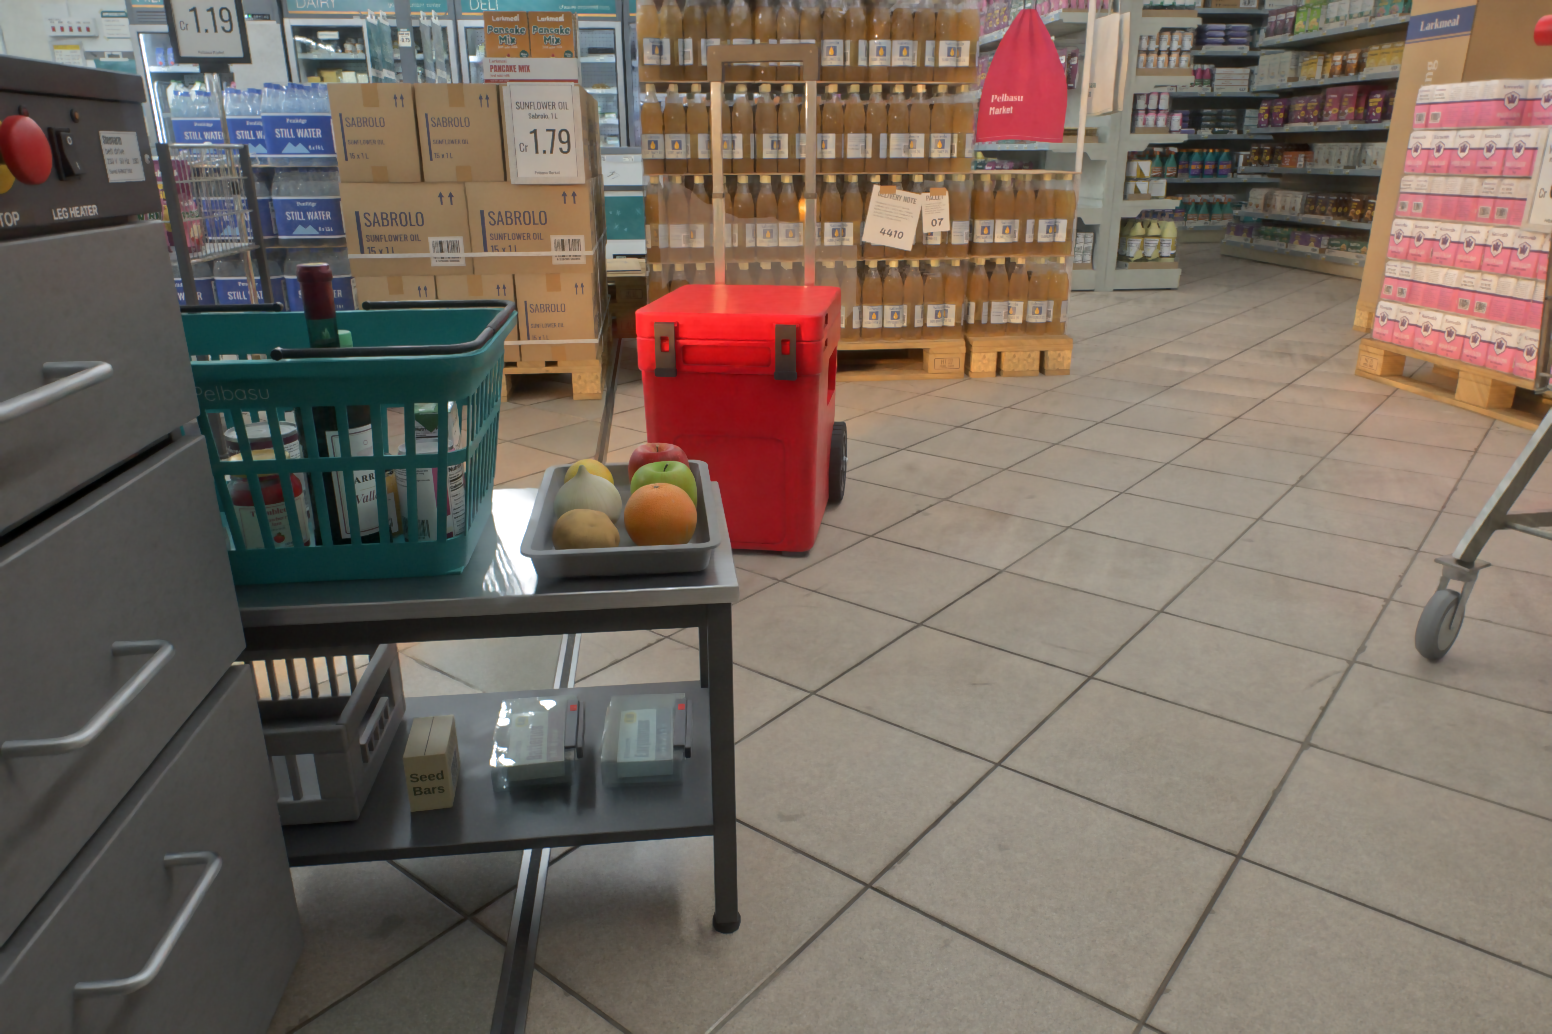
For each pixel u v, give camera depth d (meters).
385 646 1.261
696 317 2.071
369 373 0.925
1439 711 1.621
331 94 3.253
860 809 1.386
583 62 8.671
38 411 0.635
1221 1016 1.053
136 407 0.754
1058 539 2.343
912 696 1.672
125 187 0.750
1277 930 1.168
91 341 0.698
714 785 1.102
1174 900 1.216
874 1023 1.046
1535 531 1.709
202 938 0.822
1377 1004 1.067
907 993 1.083
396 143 3.321
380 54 6.507
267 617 0.975
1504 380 3.322
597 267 3.990
